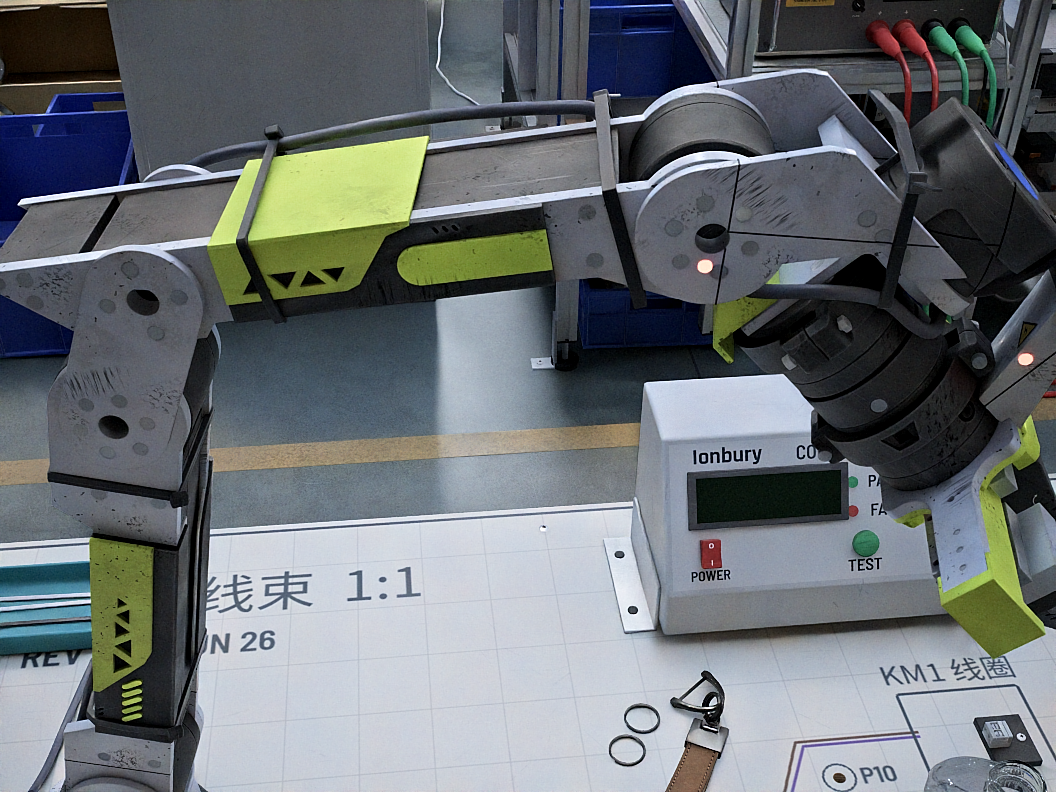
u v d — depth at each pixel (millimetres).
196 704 706
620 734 882
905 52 2434
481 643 947
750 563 919
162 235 484
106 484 538
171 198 509
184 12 2443
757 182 437
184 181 515
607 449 2476
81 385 503
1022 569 482
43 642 928
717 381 956
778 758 867
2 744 871
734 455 907
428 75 2597
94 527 555
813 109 491
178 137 2590
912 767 862
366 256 461
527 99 3078
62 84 3564
